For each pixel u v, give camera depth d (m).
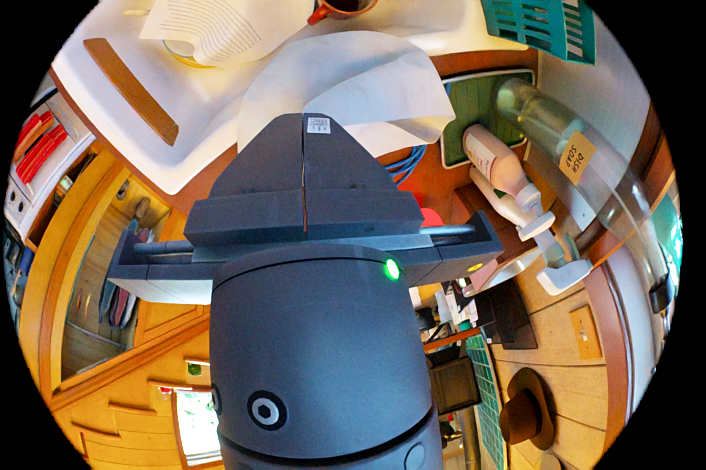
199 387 1.214
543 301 0.309
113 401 0.284
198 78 0.230
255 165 0.069
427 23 0.139
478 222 0.071
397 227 0.056
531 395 0.293
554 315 0.263
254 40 0.185
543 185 0.244
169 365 0.747
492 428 0.570
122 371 0.436
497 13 0.071
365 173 0.073
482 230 0.069
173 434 0.686
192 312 1.092
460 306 0.656
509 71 0.131
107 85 0.076
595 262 0.118
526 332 0.377
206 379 1.342
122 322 0.663
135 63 0.108
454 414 2.659
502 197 0.224
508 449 0.362
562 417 0.134
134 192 0.971
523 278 0.397
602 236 0.102
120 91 0.101
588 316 0.148
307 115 0.095
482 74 0.143
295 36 0.219
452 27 0.111
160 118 0.181
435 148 0.249
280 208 0.051
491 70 0.145
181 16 0.095
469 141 0.214
